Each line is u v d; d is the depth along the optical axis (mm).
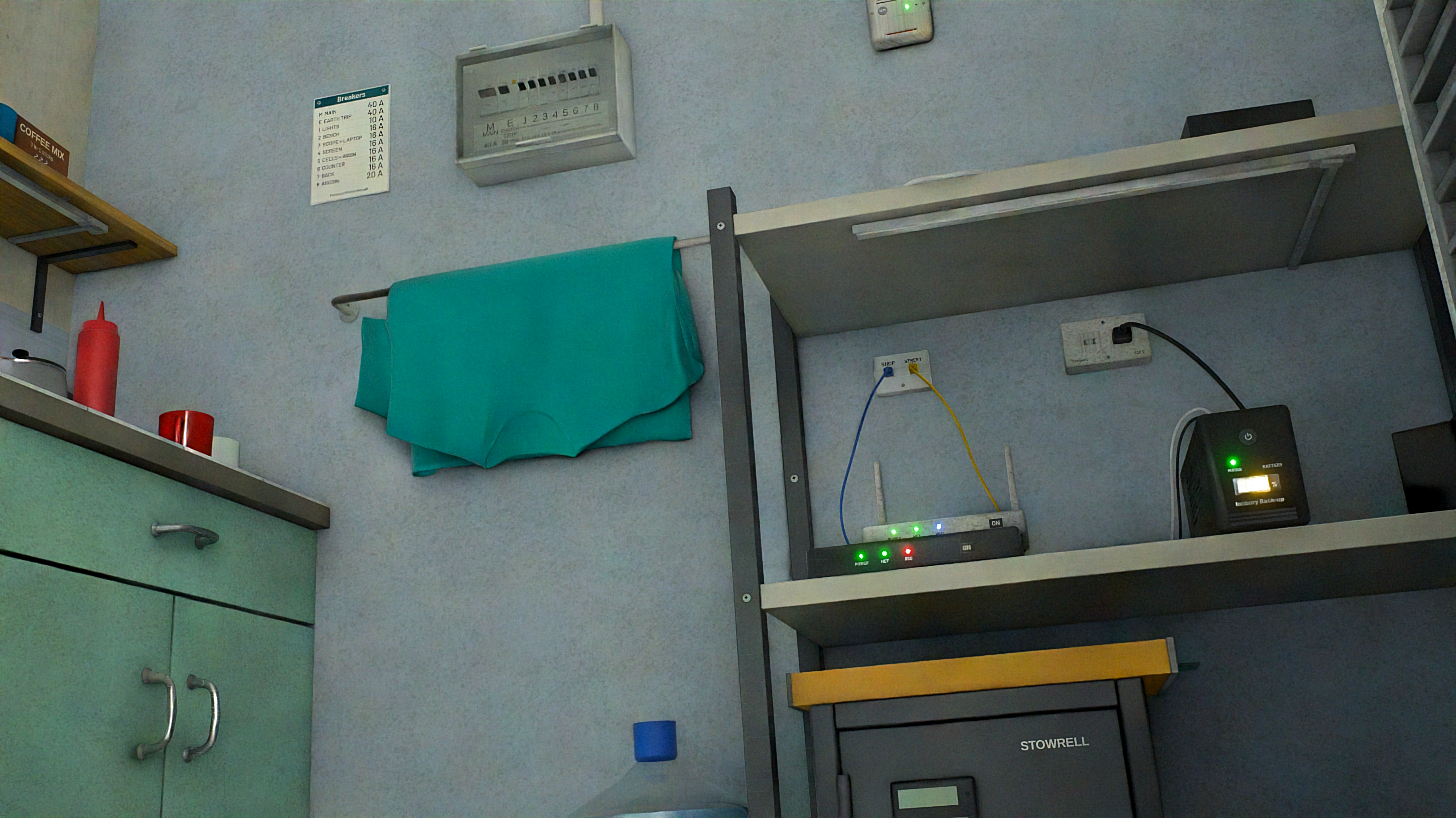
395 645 2134
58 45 2540
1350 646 1799
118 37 2639
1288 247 1881
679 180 2246
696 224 2215
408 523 2188
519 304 2156
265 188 2449
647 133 2286
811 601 1566
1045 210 1713
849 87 2218
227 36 2572
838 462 2042
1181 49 2096
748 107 2253
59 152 2306
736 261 1715
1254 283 1966
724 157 2237
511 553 2130
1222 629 1844
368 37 2489
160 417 2009
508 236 2296
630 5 2368
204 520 1912
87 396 1815
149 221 2492
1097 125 2094
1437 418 1853
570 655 2059
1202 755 1805
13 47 2420
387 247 2349
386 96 2437
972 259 1848
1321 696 1790
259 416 2315
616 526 2100
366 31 2494
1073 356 1964
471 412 2121
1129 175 1633
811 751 1892
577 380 2095
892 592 1546
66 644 1612
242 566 1987
